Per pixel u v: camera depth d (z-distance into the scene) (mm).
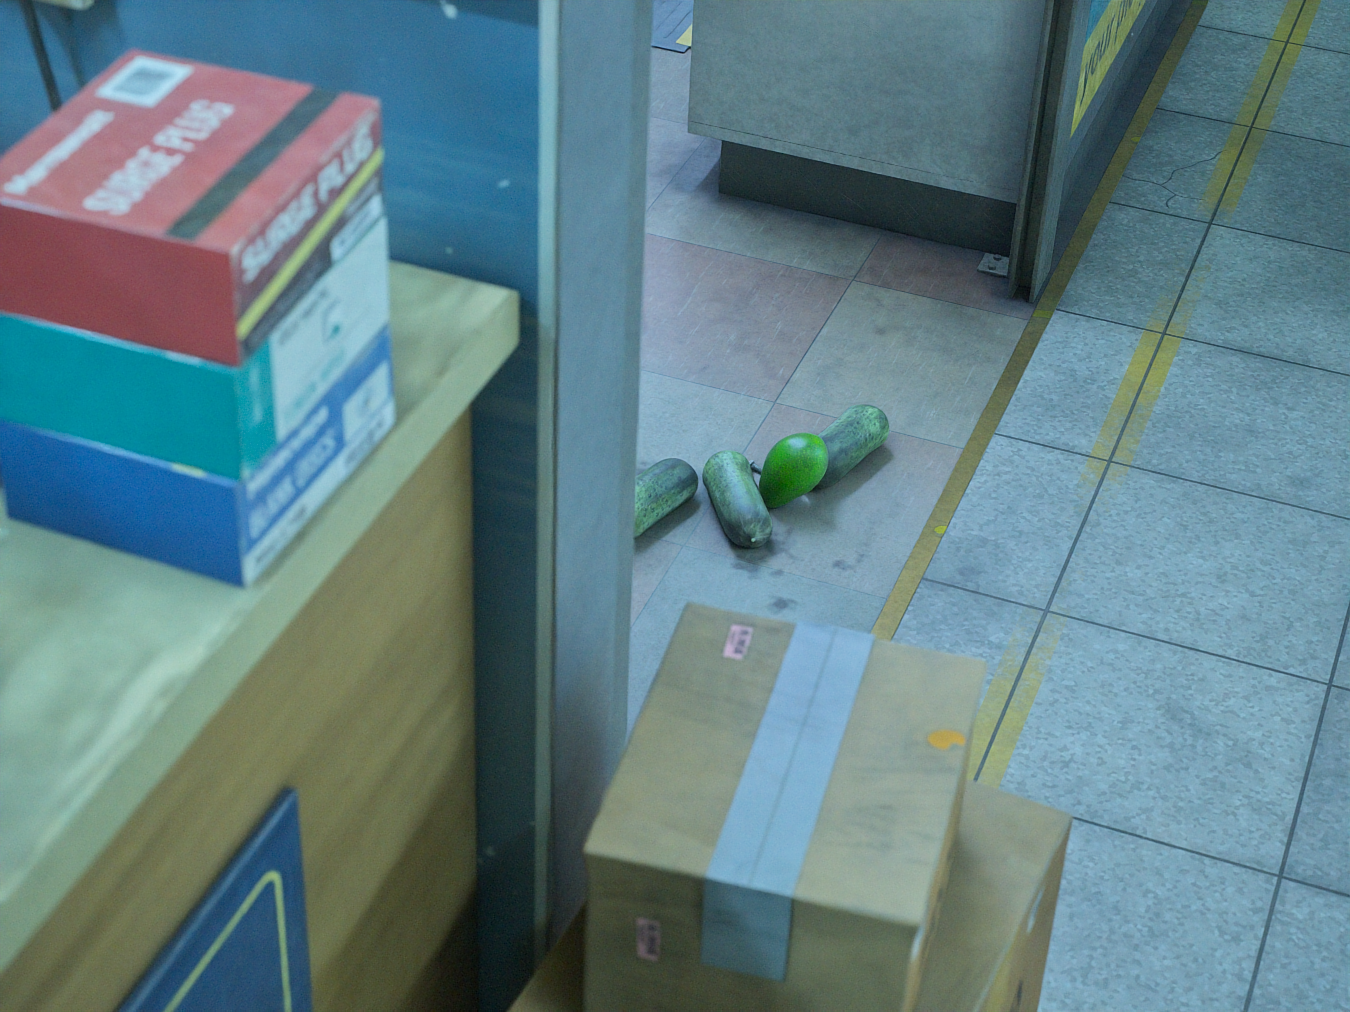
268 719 1257
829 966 1413
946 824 1440
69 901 1100
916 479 2811
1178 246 3257
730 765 1471
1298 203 3363
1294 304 3150
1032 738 2462
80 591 1136
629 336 1566
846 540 2713
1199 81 3648
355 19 1307
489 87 1301
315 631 1286
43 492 1157
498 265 1364
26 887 996
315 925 1390
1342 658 2583
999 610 2625
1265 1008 2187
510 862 1635
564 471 1441
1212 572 2693
